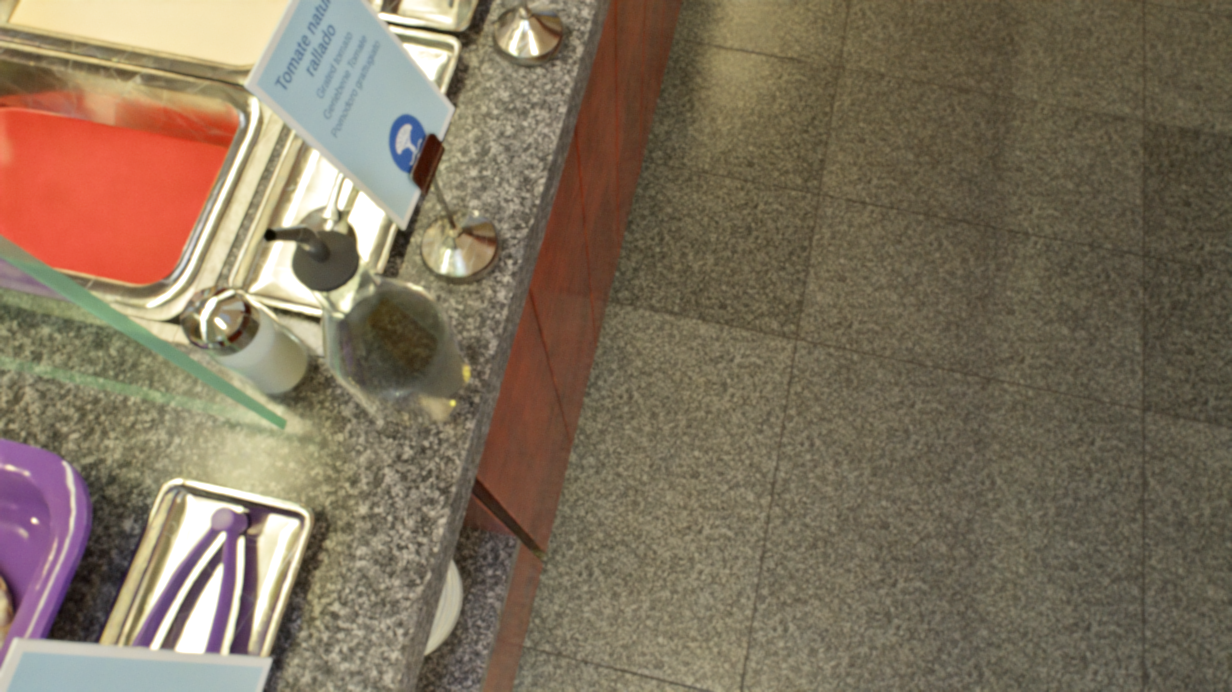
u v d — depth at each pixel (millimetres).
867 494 1338
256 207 505
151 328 476
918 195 1531
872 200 1528
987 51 1645
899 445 1366
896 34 1660
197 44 595
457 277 480
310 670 413
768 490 1341
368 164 371
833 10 1682
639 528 1321
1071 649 1254
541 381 837
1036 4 1685
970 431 1374
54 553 390
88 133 584
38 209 563
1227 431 1372
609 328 1441
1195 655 1251
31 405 462
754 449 1365
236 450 452
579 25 553
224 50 593
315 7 335
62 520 395
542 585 1291
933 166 1552
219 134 565
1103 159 1556
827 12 1680
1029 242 1496
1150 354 1420
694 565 1300
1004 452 1361
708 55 1644
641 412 1388
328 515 440
